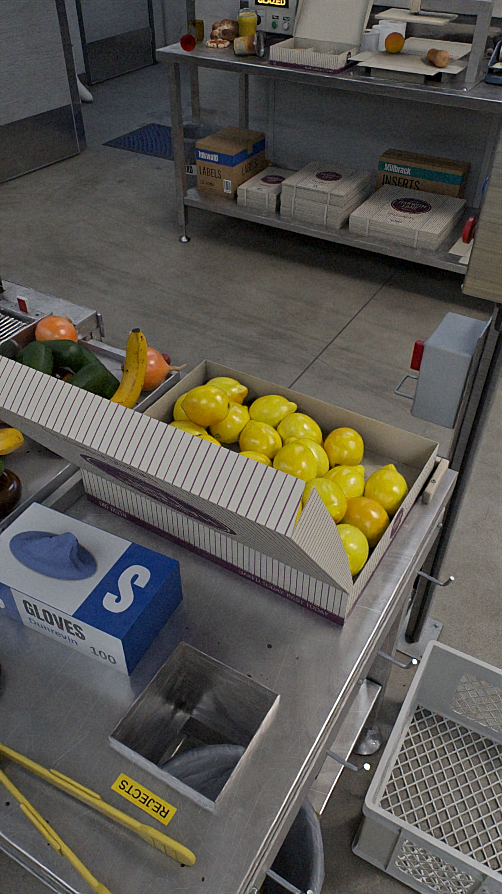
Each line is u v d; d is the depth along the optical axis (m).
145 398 1.092
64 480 0.976
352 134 3.602
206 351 2.835
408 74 2.616
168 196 4.090
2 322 1.378
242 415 1.045
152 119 5.236
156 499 0.812
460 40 3.040
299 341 2.898
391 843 1.317
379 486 0.925
